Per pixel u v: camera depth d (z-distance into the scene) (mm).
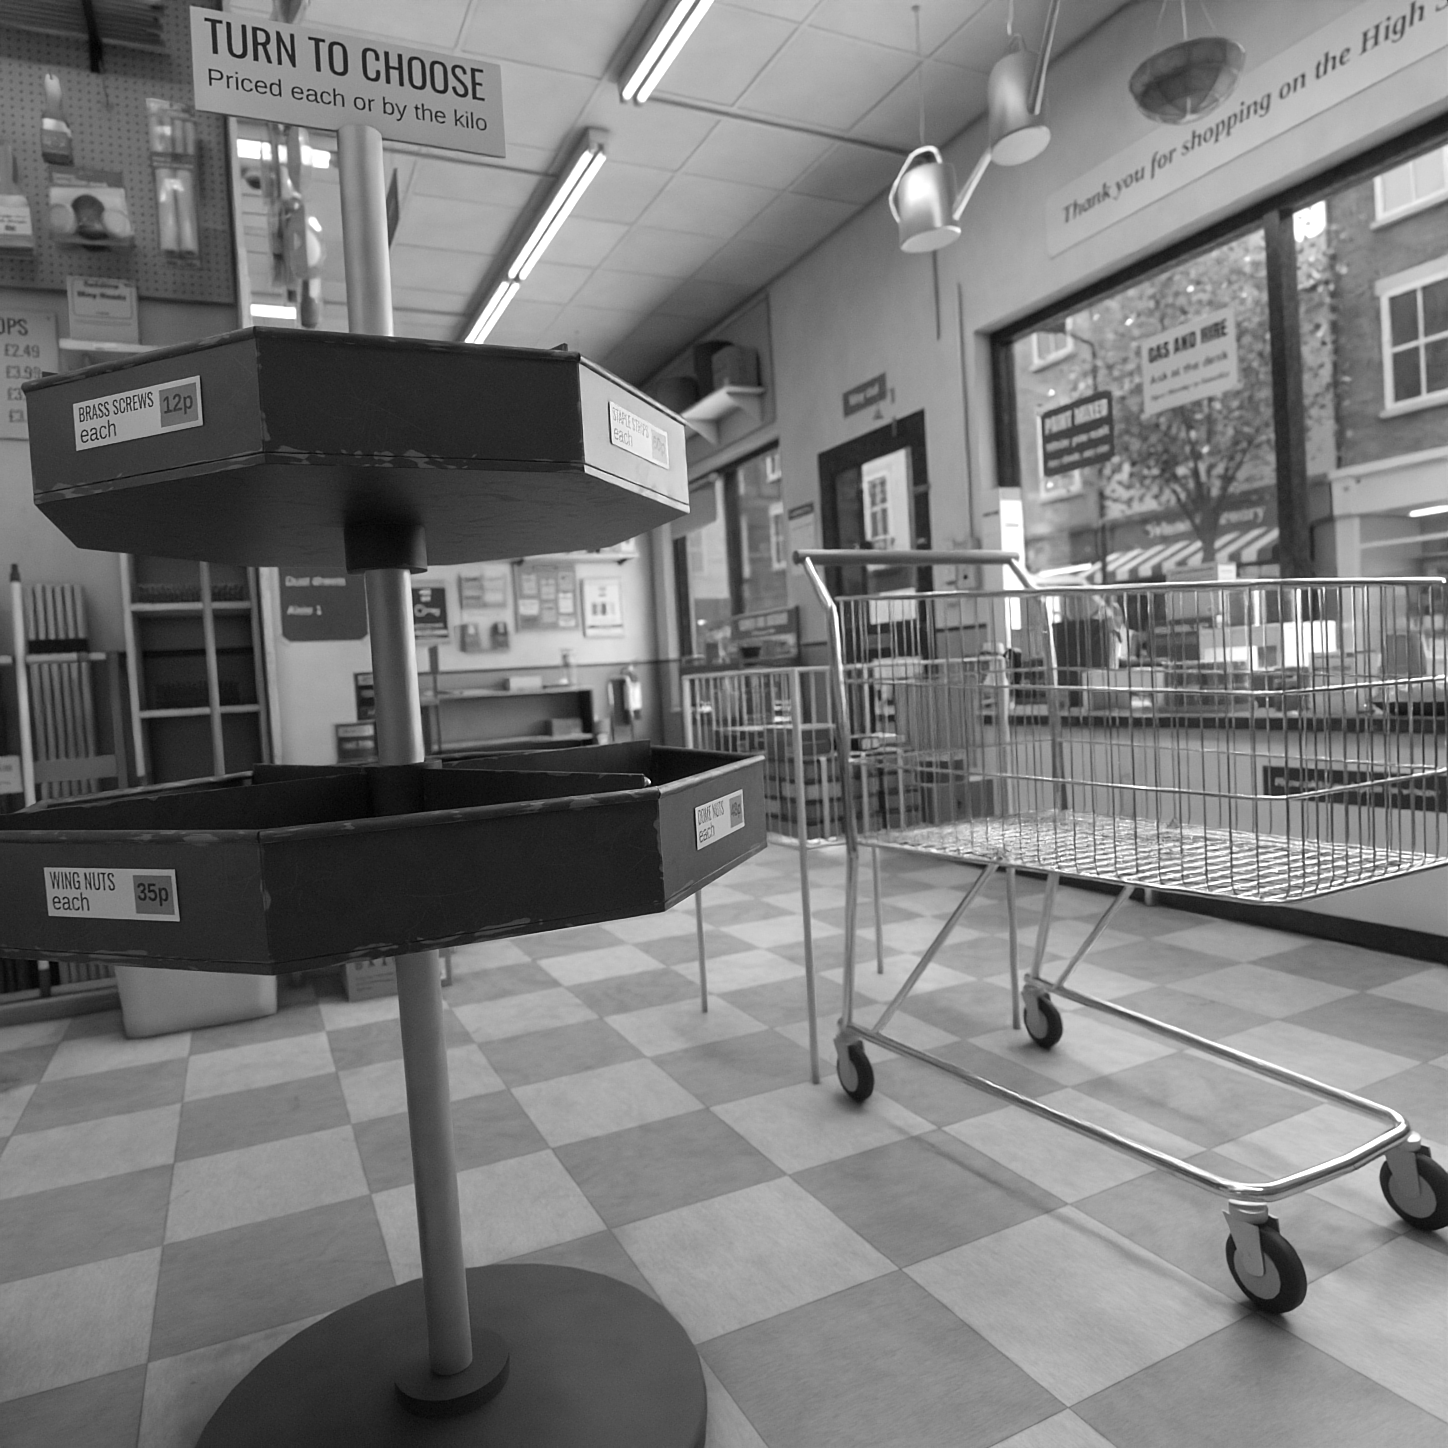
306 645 2865
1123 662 3475
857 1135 1697
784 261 5986
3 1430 1077
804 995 2464
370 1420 1001
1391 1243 1277
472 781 936
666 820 789
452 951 3062
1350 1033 1988
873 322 5349
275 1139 1807
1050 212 4161
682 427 1015
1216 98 2674
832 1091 1884
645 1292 1288
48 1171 1715
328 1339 1162
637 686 8167
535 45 3797
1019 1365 1105
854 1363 1128
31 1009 2575
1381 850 1352
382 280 985
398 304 6272
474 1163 1675
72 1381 1158
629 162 4723
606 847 757
